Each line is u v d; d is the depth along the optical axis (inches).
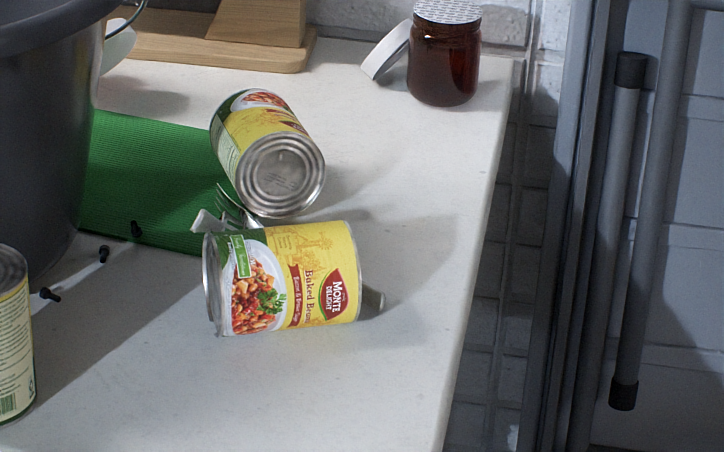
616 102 56.11
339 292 41.04
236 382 39.92
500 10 60.73
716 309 60.11
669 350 60.63
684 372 61.30
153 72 57.46
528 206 64.91
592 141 56.47
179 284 44.08
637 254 58.06
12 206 40.02
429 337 42.36
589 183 59.03
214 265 41.35
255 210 46.93
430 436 38.32
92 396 38.98
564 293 58.81
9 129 38.38
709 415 61.82
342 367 40.82
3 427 37.51
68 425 37.84
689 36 54.98
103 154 50.93
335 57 59.70
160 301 43.21
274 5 58.07
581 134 57.41
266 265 40.47
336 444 37.81
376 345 41.85
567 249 58.18
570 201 59.42
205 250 42.53
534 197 64.65
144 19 60.73
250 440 37.75
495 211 65.27
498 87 58.00
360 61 59.48
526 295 67.32
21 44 36.20
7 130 38.35
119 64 57.96
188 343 41.41
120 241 46.08
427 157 52.33
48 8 45.88
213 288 41.92
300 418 38.69
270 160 46.36
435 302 44.01
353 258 41.13
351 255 41.15
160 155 51.09
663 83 55.48
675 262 59.66
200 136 52.54
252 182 46.46
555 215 59.22
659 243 59.08
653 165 56.62
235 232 41.25
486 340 68.63
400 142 53.25
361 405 39.34
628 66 55.31
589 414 60.81
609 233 57.81
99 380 39.63
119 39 52.57
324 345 41.71
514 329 68.10
